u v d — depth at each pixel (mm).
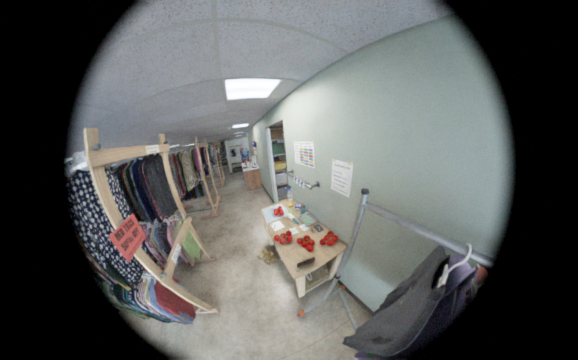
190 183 2153
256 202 3454
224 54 437
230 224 2431
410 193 402
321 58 608
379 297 440
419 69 203
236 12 176
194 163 2799
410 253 343
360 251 739
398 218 229
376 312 220
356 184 764
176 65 327
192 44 251
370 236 658
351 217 836
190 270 1030
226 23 218
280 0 154
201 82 647
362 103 584
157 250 730
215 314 503
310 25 302
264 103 1707
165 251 846
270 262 1496
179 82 503
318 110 978
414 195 379
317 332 404
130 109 348
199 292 727
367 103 553
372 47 351
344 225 918
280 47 484
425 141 301
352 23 239
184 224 1010
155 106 597
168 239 846
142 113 539
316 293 925
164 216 828
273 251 1725
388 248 502
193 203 3309
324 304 748
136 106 384
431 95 207
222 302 704
